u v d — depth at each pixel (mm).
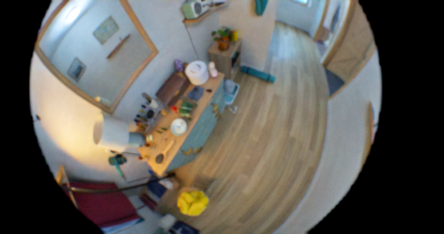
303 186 442
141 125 558
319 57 1399
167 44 726
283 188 587
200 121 728
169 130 625
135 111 666
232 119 1331
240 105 1407
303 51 1615
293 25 2255
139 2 377
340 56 685
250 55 1445
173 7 599
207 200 493
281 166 795
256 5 688
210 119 940
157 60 707
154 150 563
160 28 607
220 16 1140
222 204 695
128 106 598
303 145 815
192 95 723
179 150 591
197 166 1080
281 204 421
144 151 566
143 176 891
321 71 1229
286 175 689
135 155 736
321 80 1149
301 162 694
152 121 688
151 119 685
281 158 857
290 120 1078
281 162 826
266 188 687
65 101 154
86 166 212
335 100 693
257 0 642
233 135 1213
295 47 1730
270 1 630
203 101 687
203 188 886
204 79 739
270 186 684
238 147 1113
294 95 1235
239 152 1075
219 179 929
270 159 905
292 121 1059
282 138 996
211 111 869
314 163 568
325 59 1121
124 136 410
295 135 943
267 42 1082
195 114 650
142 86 667
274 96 1334
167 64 810
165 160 516
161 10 535
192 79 716
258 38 1120
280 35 2052
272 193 606
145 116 688
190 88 767
